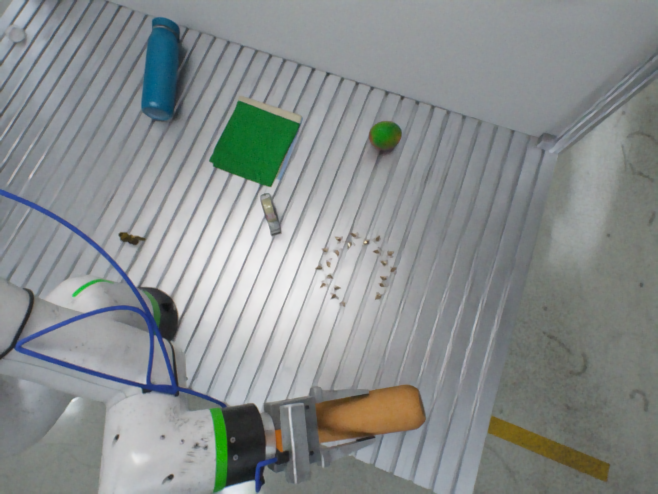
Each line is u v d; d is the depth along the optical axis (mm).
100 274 827
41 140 909
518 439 1471
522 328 1574
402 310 800
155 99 850
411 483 1440
